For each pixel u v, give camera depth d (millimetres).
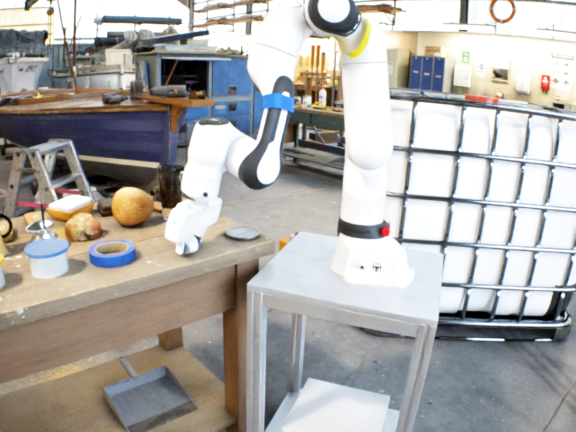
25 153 2658
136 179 3619
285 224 3816
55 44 14265
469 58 9237
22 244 1079
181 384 1491
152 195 1489
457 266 2090
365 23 979
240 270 1191
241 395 1320
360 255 1116
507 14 8527
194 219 1051
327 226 3810
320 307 1038
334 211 4219
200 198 1035
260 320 1105
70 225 1113
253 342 1141
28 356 852
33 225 1031
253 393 1192
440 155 1948
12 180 2717
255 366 1152
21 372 845
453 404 1717
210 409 1381
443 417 1644
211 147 984
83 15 14785
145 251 1092
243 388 1318
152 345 2063
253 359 1157
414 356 986
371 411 1356
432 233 2057
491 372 1916
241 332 1252
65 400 1335
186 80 7166
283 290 1063
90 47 15210
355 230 1109
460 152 1902
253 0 13566
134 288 956
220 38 16036
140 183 3667
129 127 3304
